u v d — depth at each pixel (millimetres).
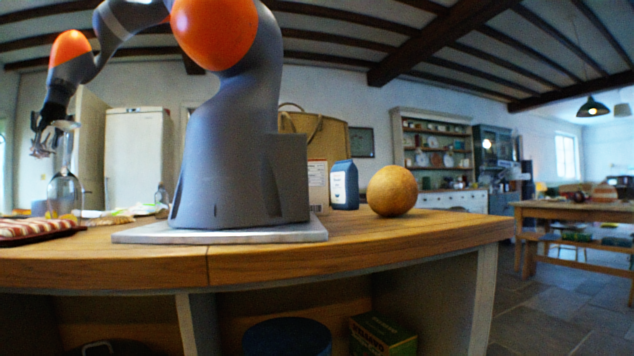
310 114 970
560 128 5612
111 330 611
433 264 569
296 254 314
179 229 371
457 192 3642
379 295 801
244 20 389
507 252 3173
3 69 1974
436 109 4149
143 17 607
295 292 773
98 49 2370
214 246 319
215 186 377
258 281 301
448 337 507
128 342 517
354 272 369
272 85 475
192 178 389
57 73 547
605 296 1427
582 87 3184
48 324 514
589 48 2197
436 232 376
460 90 4317
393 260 353
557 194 4893
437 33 2301
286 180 431
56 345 526
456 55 3043
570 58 2555
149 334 645
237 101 412
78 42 579
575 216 1786
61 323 563
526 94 4154
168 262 271
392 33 2656
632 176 4546
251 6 398
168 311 664
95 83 2678
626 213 1338
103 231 431
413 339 565
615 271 1373
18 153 2358
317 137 981
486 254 454
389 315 742
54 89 550
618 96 3368
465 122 4047
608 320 1130
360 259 338
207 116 397
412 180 536
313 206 654
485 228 411
